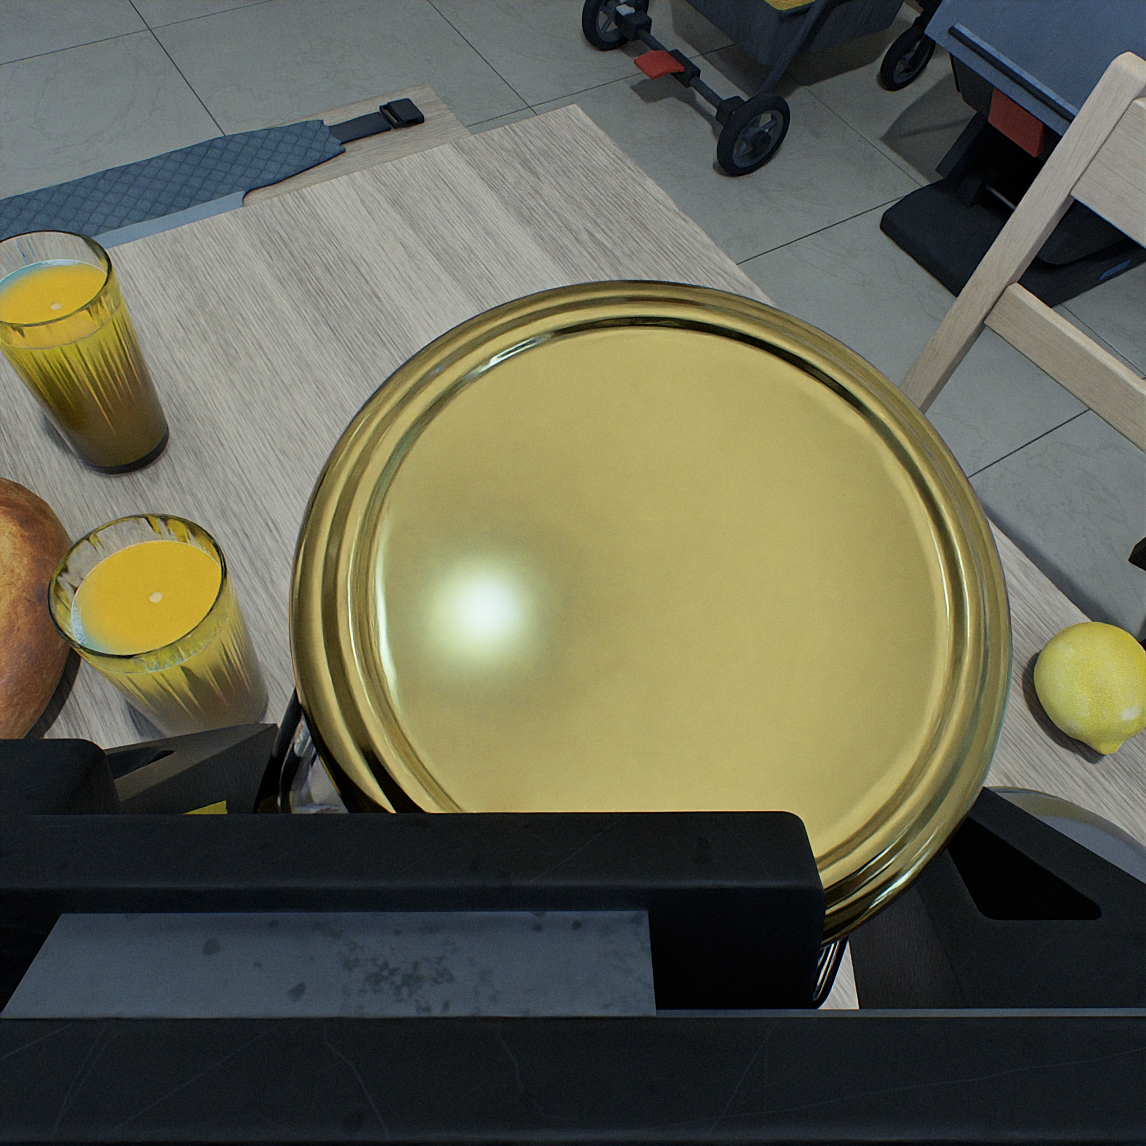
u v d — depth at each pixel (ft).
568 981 0.197
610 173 2.605
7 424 2.012
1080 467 5.376
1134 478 5.366
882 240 6.265
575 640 0.271
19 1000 0.195
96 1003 0.194
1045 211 2.669
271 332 2.206
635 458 0.290
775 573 0.283
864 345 5.745
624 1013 0.191
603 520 0.283
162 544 1.435
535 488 0.284
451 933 0.209
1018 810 0.349
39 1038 0.178
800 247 6.164
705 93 6.463
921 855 0.262
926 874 0.320
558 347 0.299
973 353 5.784
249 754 0.372
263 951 0.205
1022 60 4.852
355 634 0.262
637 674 0.269
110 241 3.612
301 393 2.119
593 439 0.291
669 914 0.214
